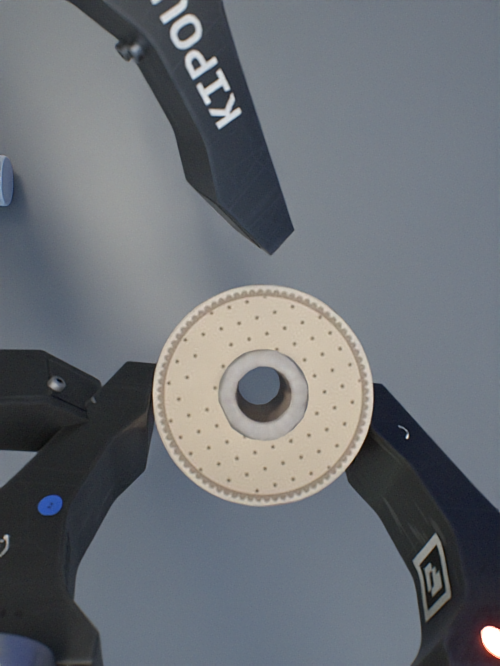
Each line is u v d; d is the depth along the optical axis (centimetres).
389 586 32.5
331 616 31.8
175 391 12.8
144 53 9.1
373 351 32.1
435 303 32.8
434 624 10.4
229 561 30.6
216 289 30.3
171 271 29.9
